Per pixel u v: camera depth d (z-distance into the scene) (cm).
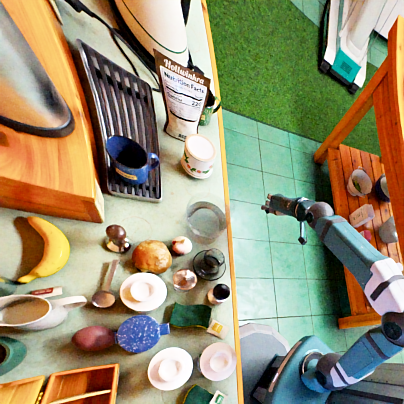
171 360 64.0
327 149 232.8
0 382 60.6
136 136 83.4
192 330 77.4
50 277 66.2
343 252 61.8
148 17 84.0
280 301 195.9
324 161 248.0
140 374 69.1
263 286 192.1
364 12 253.0
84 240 70.6
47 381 58.1
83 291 67.9
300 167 238.1
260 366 150.6
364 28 258.4
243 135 215.9
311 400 87.9
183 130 85.6
